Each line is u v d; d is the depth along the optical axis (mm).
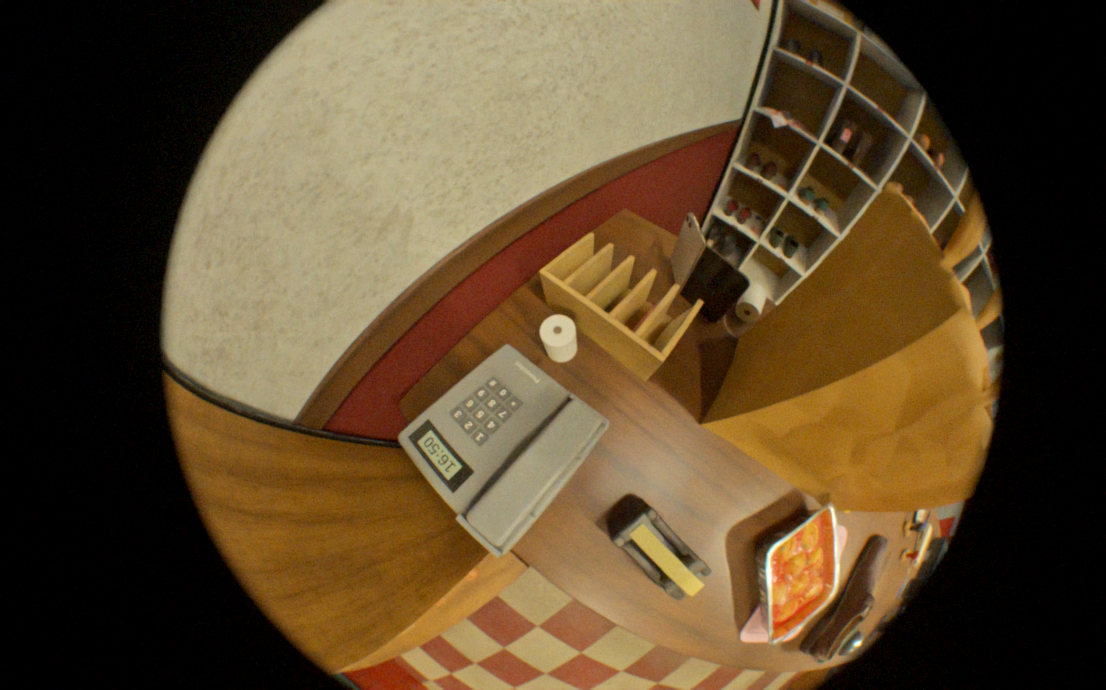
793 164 866
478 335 364
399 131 122
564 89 202
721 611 166
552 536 238
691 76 318
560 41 143
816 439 158
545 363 343
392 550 150
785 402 152
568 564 221
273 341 112
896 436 76
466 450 234
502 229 286
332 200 113
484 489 212
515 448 248
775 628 113
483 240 273
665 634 159
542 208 316
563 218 383
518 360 322
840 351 114
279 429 119
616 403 316
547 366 341
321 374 178
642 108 315
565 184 316
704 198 1086
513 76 153
